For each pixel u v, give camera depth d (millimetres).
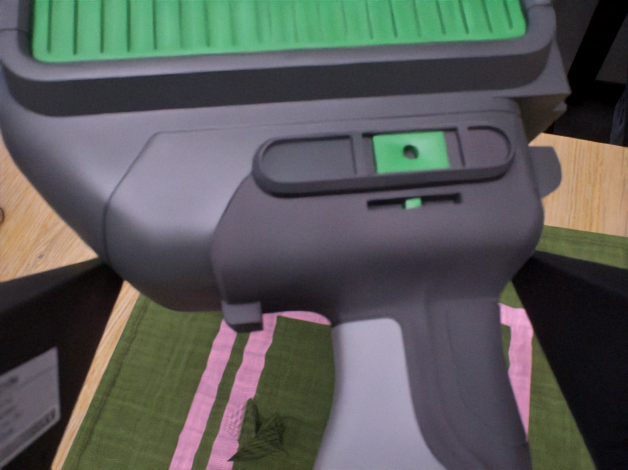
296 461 259
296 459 259
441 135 81
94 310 93
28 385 70
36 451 72
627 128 813
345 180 78
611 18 965
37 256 345
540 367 268
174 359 295
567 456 245
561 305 85
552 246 303
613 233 304
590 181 324
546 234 308
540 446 249
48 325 76
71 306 84
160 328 306
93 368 299
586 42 1037
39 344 74
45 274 87
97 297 94
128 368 295
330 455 88
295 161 79
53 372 77
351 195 81
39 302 74
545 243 305
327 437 91
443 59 82
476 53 82
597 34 1005
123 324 311
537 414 257
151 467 266
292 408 272
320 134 79
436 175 79
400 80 84
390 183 79
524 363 270
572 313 81
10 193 378
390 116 85
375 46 81
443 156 80
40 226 358
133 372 294
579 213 313
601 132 1124
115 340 306
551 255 96
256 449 253
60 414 79
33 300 72
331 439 89
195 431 273
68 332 82
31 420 70
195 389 284
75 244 346
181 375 289
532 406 259
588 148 337
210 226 78
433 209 81
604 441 72
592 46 1030
